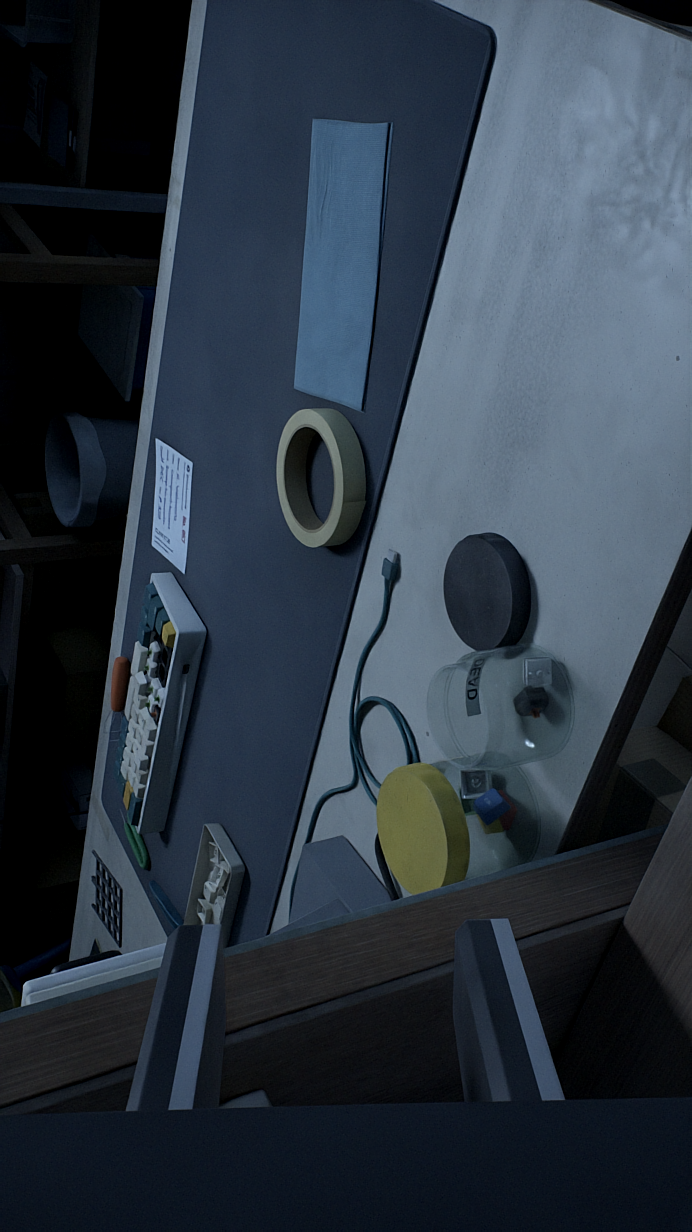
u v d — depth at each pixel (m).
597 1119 0.140
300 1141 0.136
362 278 0.795
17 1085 0.497
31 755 3.945
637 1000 0.649
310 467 0.885
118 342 2.814
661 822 1.093
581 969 0.668
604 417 0.623
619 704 0.638
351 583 0.852
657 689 1.665
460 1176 0.132
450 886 0.646
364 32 0.767
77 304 3.147
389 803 0.709
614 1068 0.672
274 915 1.026
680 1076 0.628
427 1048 0.631
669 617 0.613
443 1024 0.625
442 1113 0.140
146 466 1.156
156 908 1.263
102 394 3.326
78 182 2.512
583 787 0.669
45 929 3.772
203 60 0.961
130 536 1.220
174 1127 0.138
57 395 3.192
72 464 2.965
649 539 0.605
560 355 0.647
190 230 1.015
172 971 0.189
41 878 3.666
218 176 0.960
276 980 0.569
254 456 0.960
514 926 0.630
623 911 0.659
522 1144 0.136
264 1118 0.140
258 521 0.966
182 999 0.182
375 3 0.753
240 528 0.995
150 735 1.134
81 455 2.723
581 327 0.631
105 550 2.930
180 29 2.713
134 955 0.617
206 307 1.005
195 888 1.133
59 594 3.439
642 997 0.646
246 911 1.068
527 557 0.688
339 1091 0.611
